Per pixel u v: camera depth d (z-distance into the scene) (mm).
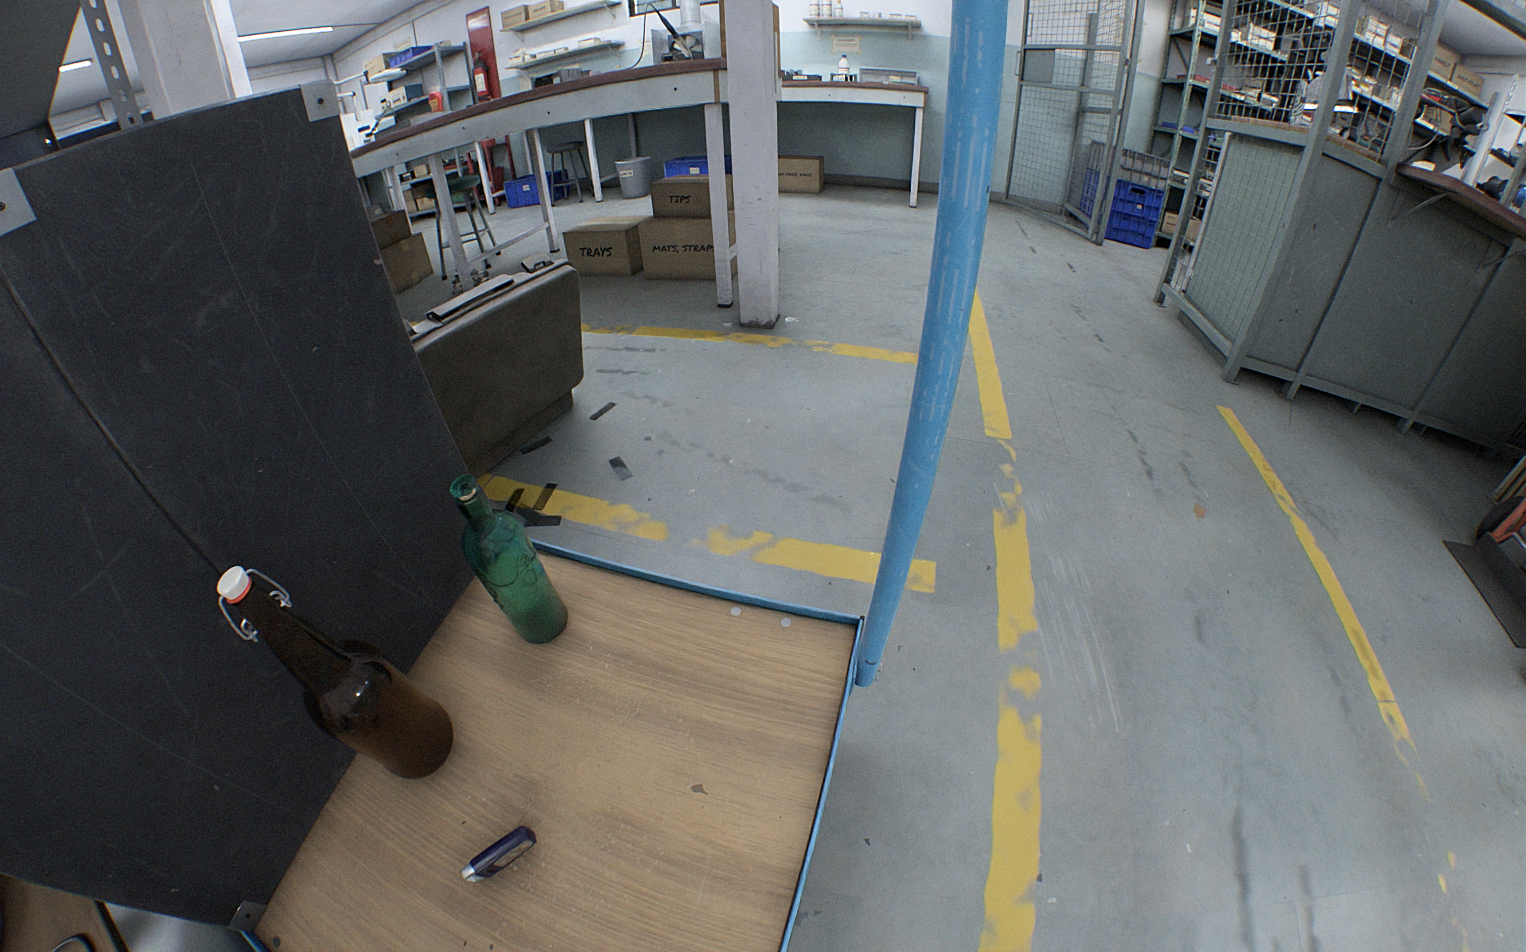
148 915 246
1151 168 2287
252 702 283
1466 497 768
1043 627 698
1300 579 682
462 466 558
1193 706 550
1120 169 2372
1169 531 822
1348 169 734
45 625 123
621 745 443
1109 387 1237
